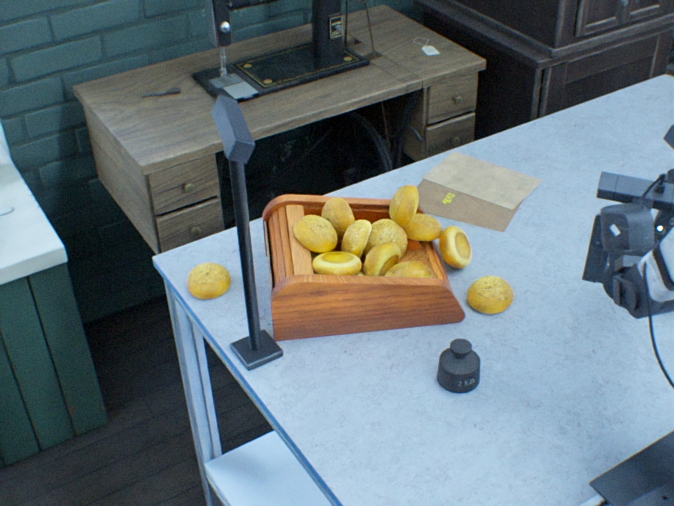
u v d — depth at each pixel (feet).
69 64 6.850
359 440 3.870
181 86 6.677
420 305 4.373
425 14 7.874
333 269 4.266
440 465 3.746
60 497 6.609
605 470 3.697
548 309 4.542
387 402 4.049
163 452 6.946
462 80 6.922
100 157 6.878
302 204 4.784
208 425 5.743
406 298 4.334
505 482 3.664
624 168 5.630
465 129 7.221
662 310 3.460
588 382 4.115
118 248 7.978
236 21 7.446
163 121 6.232
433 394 4.082
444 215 5.241
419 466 3.745
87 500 6.582
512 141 5.940
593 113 6.234
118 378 7.624
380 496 3.625
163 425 7.175
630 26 7.056
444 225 5.169
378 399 4.066
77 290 7.966
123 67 7.113
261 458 5.893
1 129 6.950
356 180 8.203
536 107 7.068
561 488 3.629
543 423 3.919
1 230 6.227
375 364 4.251
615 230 3.634
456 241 4.738
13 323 6.219
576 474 3.685
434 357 4.279
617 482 3.498
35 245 6.069
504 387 4.105
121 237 7.932
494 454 3.786
